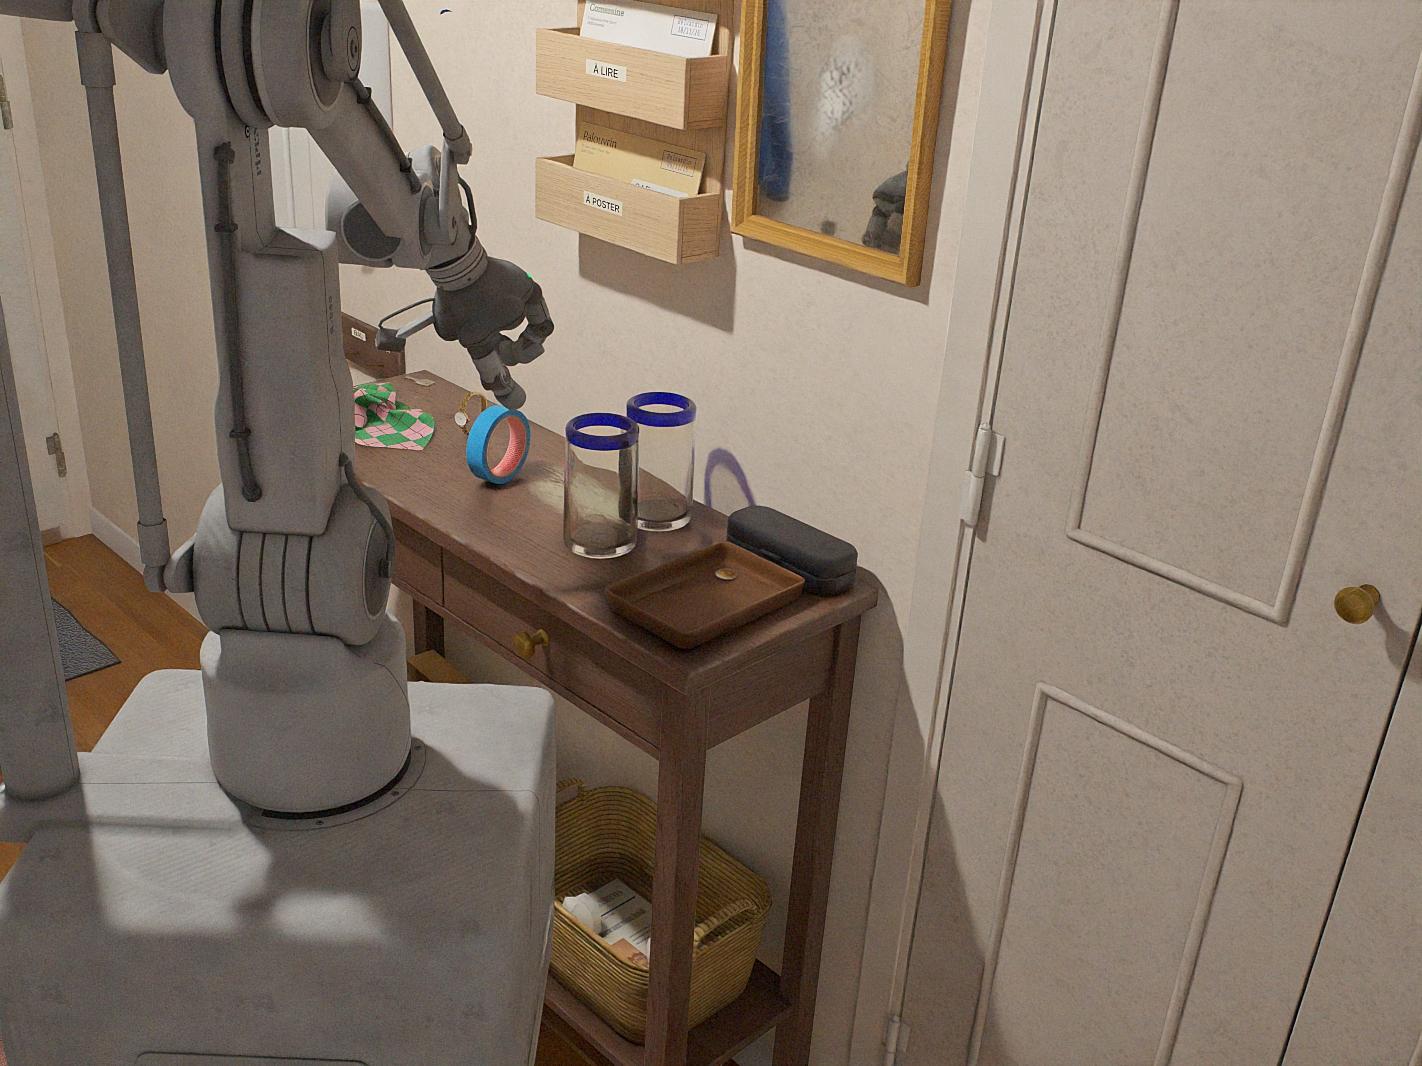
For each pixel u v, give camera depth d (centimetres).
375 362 225.2
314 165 217.3
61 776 104.8
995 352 140.6
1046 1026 160.7
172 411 291.5
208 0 83.9
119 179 85.6
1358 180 111.5
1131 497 134.0
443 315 138.6
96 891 96.9
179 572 97.2
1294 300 117.7
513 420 179.2
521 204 189.0
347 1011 97.3
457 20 188.2
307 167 216.6
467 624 171.3
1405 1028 128.5
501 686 123.5
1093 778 146.3
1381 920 127.3
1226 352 123.3
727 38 153.7
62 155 296.6
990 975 164.5
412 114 201.5
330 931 95.2
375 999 96.9
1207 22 116.7
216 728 104.4
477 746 115.5
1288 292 117.9
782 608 153.5
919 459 151.4
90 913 95.1
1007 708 152.1
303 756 102.9
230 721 102.6
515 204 189.9
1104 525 137.0
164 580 96.4
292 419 94.7
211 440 281.5
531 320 143.3
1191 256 123.2
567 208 171.3
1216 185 119.9
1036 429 139.7
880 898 174.3
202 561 98.4
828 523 163.8
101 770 108.1
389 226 115.5
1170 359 127.3
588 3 167.2
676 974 159.8
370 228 118.0
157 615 311.0
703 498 178.5
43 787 104.1
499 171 190.5
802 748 177.9
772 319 161.4
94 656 293.8
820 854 173.3
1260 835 133.9
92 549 337.0
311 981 96.2
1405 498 115.6
